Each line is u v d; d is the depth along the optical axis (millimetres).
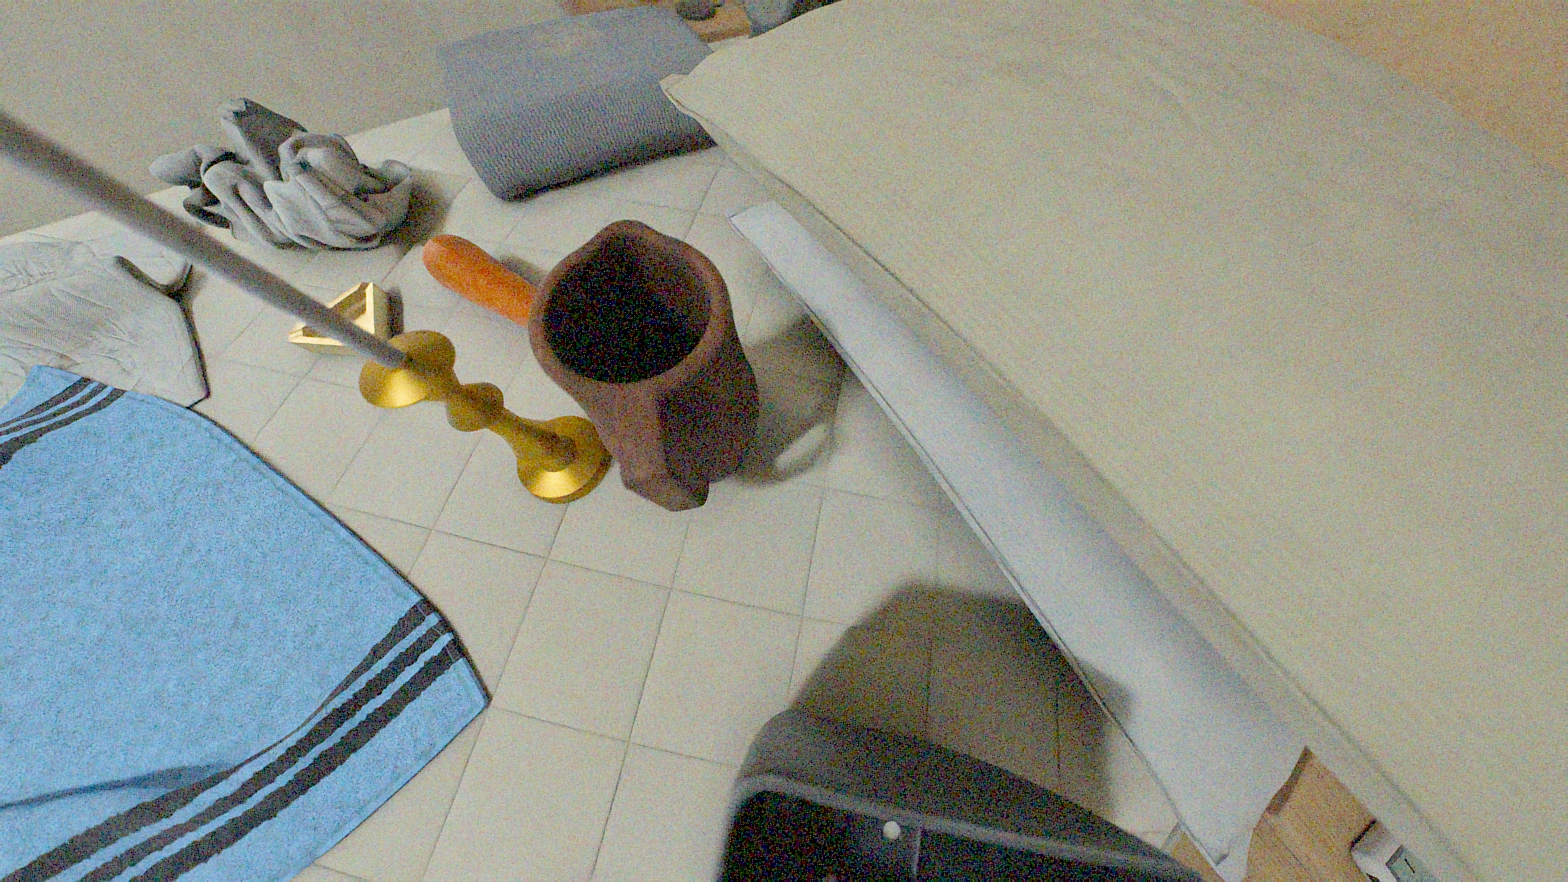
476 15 941
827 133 166
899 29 162
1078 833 120
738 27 745
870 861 224
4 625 233
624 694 255
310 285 373
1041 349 139
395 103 981
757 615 282
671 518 305
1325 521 98
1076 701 270
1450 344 93
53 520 255
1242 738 186
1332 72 149
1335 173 118
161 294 338
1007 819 121
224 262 104
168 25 699
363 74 907
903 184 151
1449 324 95
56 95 682
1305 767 291
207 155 317
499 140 380
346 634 250
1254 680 135
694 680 261
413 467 305
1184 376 113
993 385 166
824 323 321
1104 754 257
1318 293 104
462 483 303
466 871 210
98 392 301
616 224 185
